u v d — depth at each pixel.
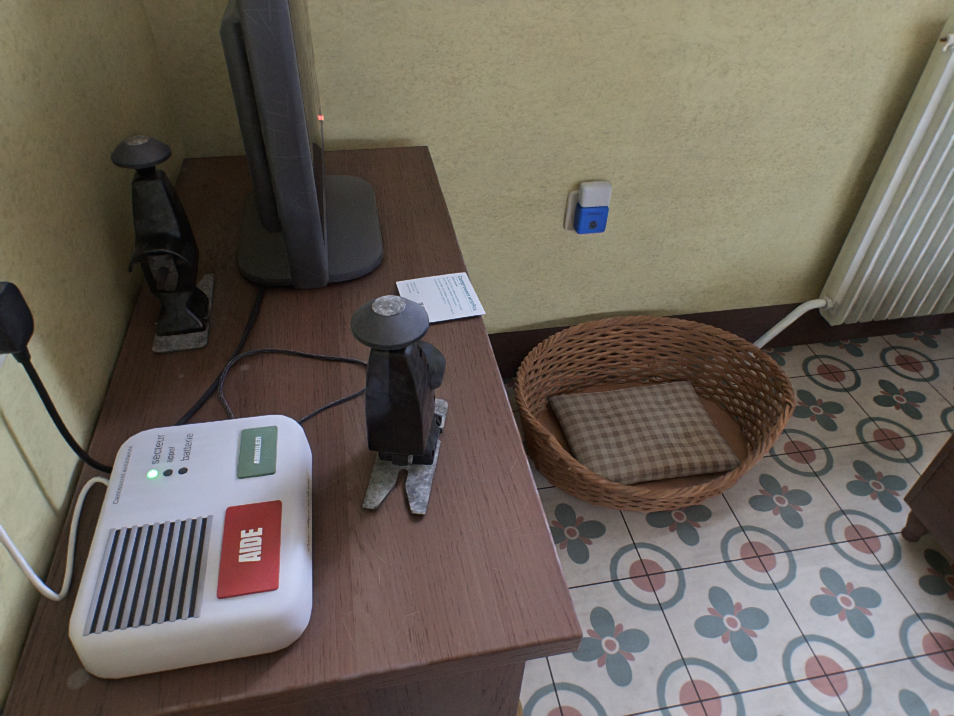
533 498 0.503
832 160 1.210
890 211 1.182
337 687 0.403
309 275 0.597
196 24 0.871
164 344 0.620
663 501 1.137
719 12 0.992
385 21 0.912
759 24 1.016
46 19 0.556
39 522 0.459
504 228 1.171
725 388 1.337
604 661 0.968
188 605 0.385
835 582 1.077
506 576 0.453
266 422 0.497
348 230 0.762
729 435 1.299
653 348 1.449
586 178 1.136
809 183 1.234
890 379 1.455
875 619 1.030
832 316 1.357
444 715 0.497
